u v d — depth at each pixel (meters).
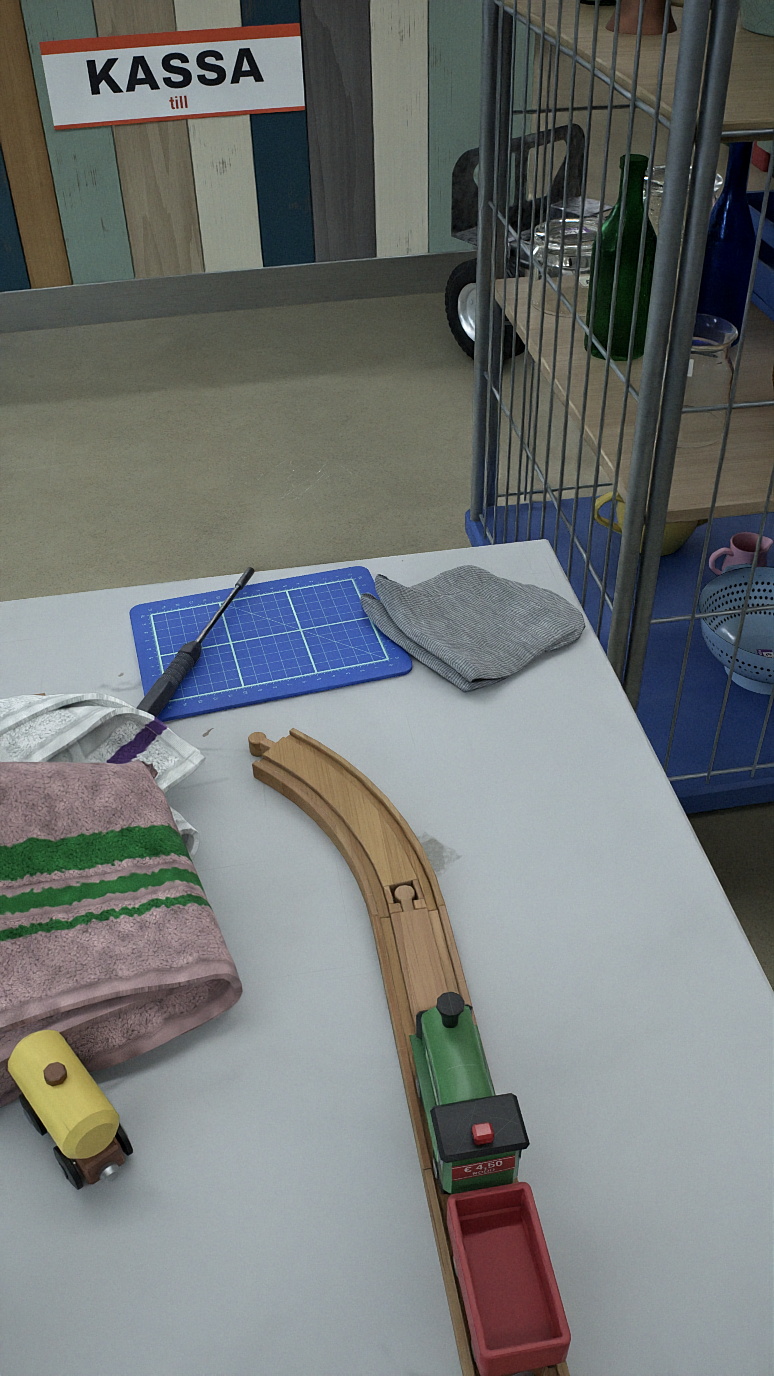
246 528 2.311
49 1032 0.522
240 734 0.745
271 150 2.920
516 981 0.596
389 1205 0.507
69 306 3.077
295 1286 0.481
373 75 2.845
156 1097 0.550
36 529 2.330
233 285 3.117
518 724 0.746
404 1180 0.516
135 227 2.985
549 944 0.614
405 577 0.874
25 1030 0.543
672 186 0.963
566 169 1.245
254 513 2.354
